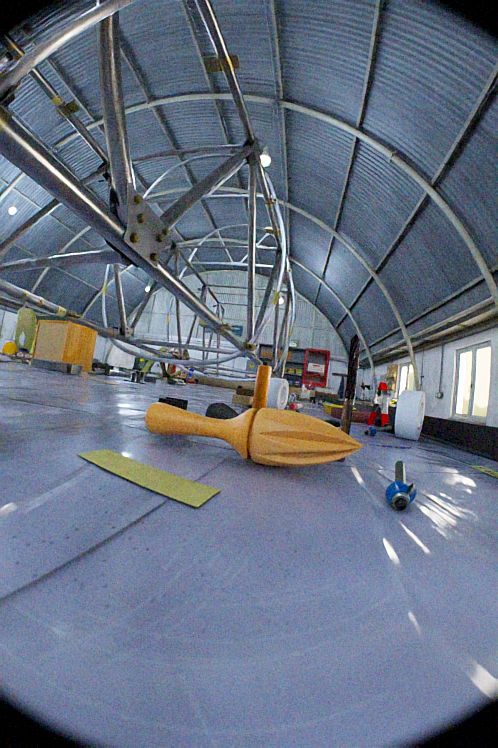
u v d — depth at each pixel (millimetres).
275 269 1184
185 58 2078
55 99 344
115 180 216
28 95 1931
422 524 94
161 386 981
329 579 61
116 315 10018
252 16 1305
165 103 2872
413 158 2087
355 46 1275
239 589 55
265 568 65
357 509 114
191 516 92
